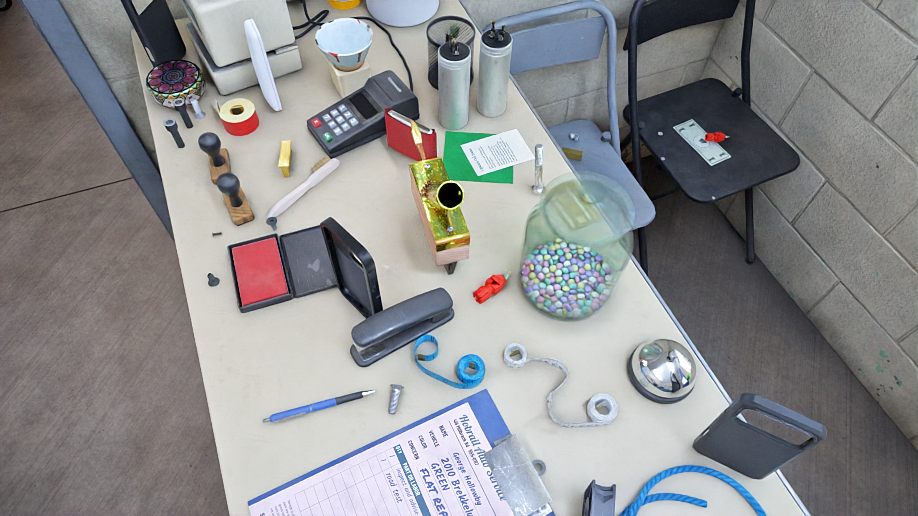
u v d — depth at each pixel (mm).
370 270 736
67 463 1661
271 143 1044
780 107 1765
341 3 1228
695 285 1985
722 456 745
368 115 1022
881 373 1733
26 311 1903
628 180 1622
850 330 1784
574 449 772
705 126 1731
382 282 899
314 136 1039
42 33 1158
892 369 1695
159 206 1563
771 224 1939
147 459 1667
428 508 727
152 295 1938
